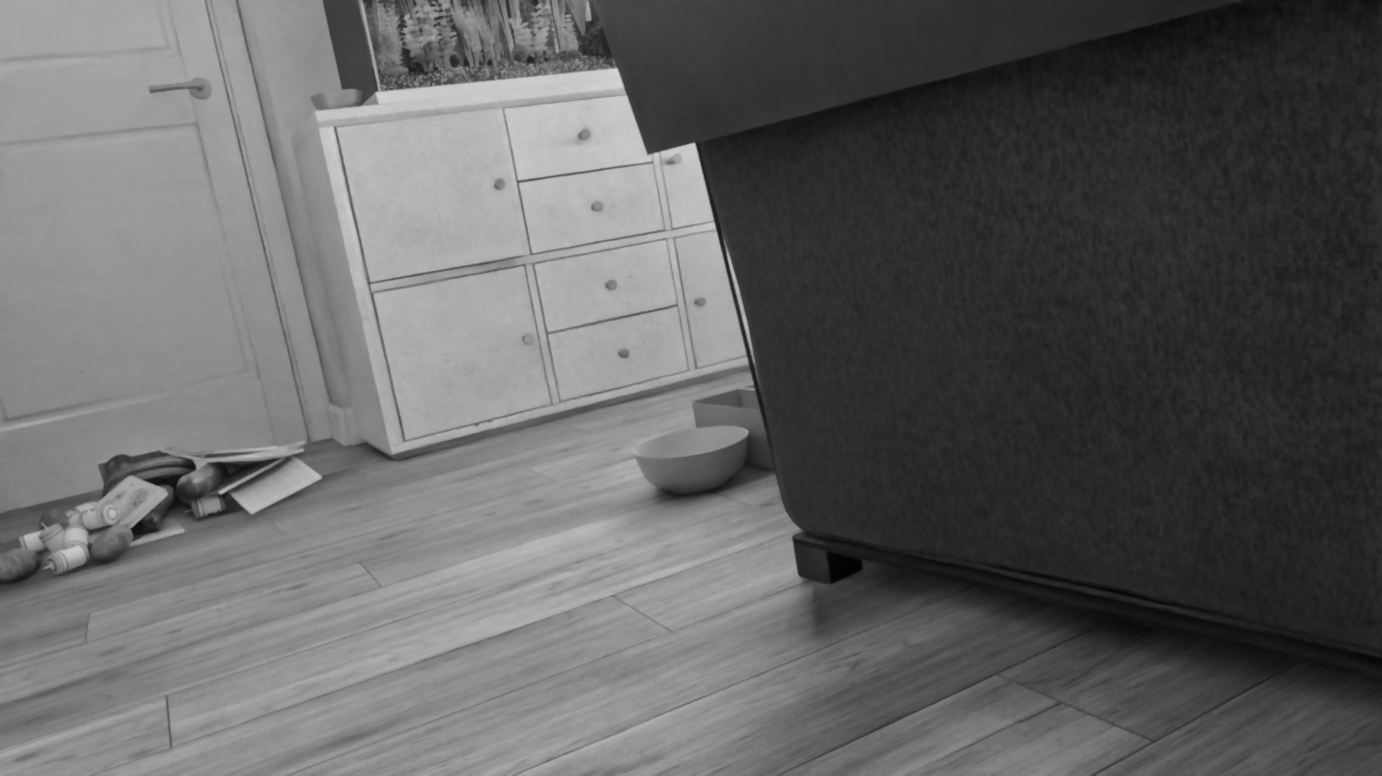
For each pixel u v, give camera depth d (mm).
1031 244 804
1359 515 679
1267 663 851
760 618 1119
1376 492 666
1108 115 721
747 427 1748
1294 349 675
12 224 2469
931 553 1045
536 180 2438
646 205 2572
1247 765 722
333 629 1315
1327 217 634
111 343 2583
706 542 1404
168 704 1163
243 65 2657
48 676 1322
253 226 2712
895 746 823
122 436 2608
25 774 1045
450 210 2332
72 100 2506
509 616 1254
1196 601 816
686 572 1301
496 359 2424
